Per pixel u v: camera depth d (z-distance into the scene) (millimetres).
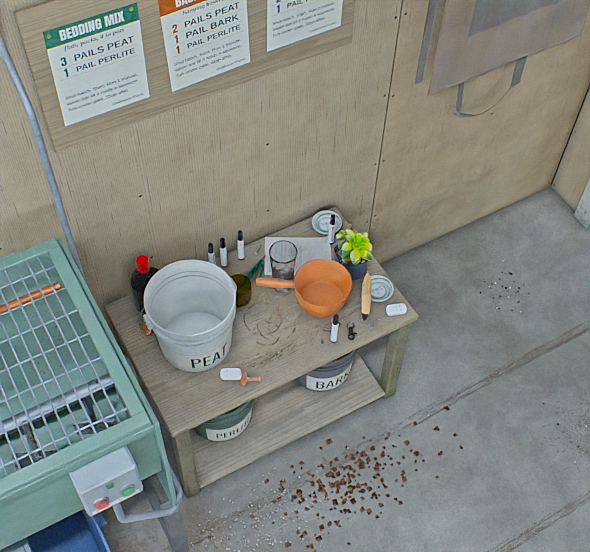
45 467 1819
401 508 2937
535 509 2939
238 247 2807
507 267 3489
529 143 3365
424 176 3167
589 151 3413
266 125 2534
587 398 3170
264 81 2395
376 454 3043
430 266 3488
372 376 3156
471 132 3103
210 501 2945
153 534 2881
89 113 2153
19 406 2401
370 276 2798
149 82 2175
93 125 2189
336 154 2805
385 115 2791
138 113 2234
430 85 2605
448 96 2872
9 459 2366
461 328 3330
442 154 3117
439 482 2988
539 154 3469
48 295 2070
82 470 1887
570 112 3343
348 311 2751
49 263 2181
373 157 2920
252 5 2154
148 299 2514
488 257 3515
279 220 2922
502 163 3377
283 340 2691
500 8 2495
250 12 2168
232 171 2613
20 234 2369
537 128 3310
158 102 2240
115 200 2455
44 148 1948
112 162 2339
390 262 3498
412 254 3520
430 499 2955
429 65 2701
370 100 2686
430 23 2397
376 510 2932
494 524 2909
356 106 2674
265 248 2883
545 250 3537
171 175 2492
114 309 2748
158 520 2736
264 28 2230
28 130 2119
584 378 3215
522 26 2613
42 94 2041
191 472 2801
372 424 3106
